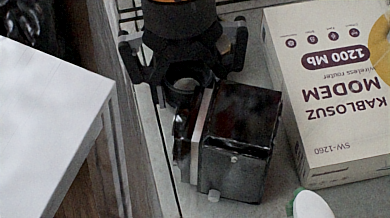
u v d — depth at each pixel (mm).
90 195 2072
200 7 901
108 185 1347
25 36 1890
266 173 921
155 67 979
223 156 910
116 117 1208
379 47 1025
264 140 888
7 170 1083
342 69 1011
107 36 1481
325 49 1023
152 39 952
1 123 1112
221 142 895
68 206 2059
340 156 962
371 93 997
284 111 1032
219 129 892
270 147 901
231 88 914
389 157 974
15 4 1897
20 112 1119
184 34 916
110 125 1195
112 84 1139
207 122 898
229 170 936
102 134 1195
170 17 900
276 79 1044
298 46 1024
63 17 2195
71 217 2047
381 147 967
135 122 1208
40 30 1885
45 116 1117
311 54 1019
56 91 1133
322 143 969
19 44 1164
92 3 1705
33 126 1110
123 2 1140
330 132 975
